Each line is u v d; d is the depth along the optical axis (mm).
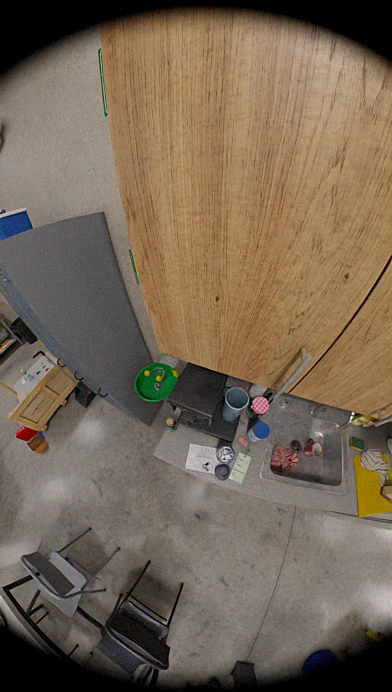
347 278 151
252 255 187
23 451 1099
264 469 604
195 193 150
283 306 223
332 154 69
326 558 567
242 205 145
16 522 559
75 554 567
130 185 157
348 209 100
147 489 1113
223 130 85
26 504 727
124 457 1300
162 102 66
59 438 1318
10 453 1027
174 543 796
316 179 94
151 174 140
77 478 1071
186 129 91
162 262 246
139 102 66
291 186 110
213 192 143
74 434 1385
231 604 412
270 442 694
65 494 932
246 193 133
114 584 463
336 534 698
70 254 427
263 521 914
